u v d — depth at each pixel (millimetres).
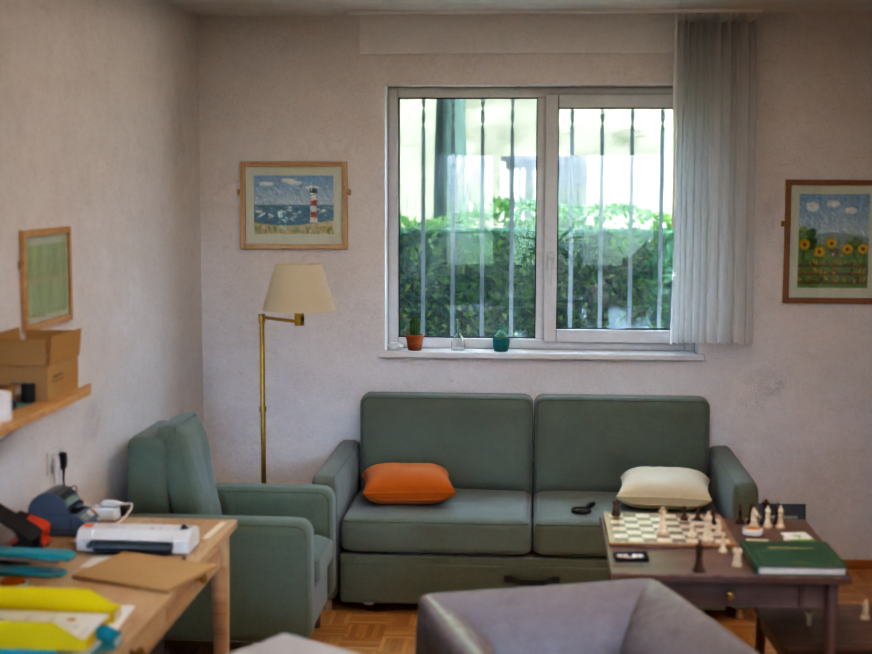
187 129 6313
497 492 6234
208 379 6654
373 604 5834
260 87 6489
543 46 6361
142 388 5628
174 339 6124
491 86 6506
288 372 6622
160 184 5868
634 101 6469
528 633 3605
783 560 3997
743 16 6292
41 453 4471
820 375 6435
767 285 6411
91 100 4940
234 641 5037
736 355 6455
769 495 6512
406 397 6356
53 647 2979
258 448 6672
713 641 3337
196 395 6534
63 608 3233
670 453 6274
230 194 6553
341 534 5782
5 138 4137
